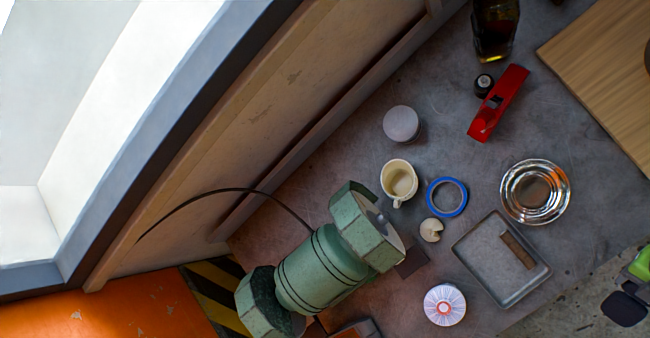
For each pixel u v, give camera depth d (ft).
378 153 3.172
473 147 2.823
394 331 3.171
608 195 2.413
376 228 2.340
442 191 2.948
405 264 2.789
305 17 1.970
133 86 2.599
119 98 2.678
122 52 2.654
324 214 3.423
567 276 2.553
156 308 3.495
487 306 2.821
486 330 2.828
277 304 2.950
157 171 2.415
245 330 4.216
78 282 2.903
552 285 2.602
